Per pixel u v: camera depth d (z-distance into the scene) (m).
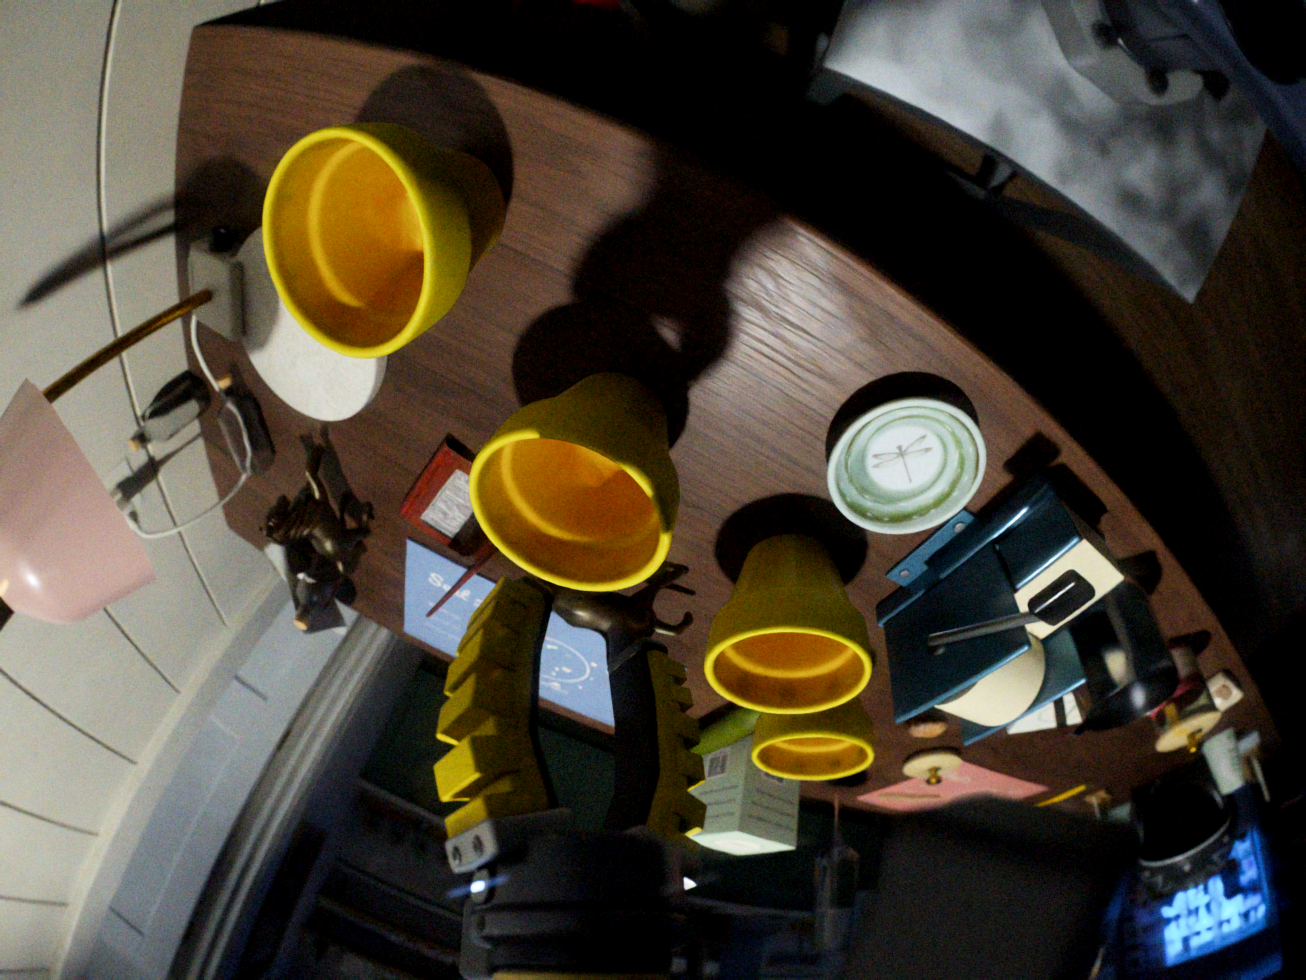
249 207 0.240
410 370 0.308
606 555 0.272
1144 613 0.250
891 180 0.873
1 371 0.128
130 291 0.238
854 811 3.230
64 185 0.123
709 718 0.534
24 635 0.184
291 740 1.233
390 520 0.417
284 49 0.168
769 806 0.491
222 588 0.552
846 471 0.281
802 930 2.768
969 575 0.286
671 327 0.260
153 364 0.301
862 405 0.266
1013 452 0.261
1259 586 1.214
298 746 1.226
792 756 0.400
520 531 0.265
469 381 0.306
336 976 1.507
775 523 0.333
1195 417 0.953
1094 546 0.224
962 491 0.265
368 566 0.479
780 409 0.279
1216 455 0.989
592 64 0.576
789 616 0.256
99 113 0.119
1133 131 0.231
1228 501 1.059
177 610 0.449
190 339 0.326
